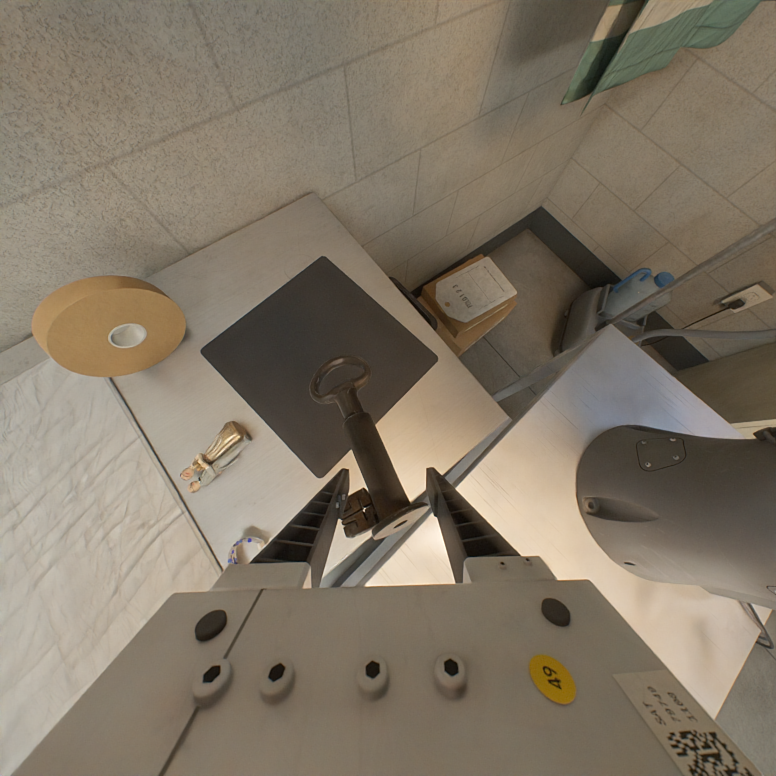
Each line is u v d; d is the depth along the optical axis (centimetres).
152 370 46.1
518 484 44.7
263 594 7.0
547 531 43.0
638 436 42.2
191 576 38.3
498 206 121.3
